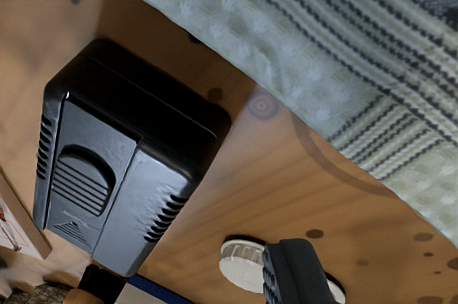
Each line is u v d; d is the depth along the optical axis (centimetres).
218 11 11.7
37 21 17.3
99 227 20.4
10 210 29.7
